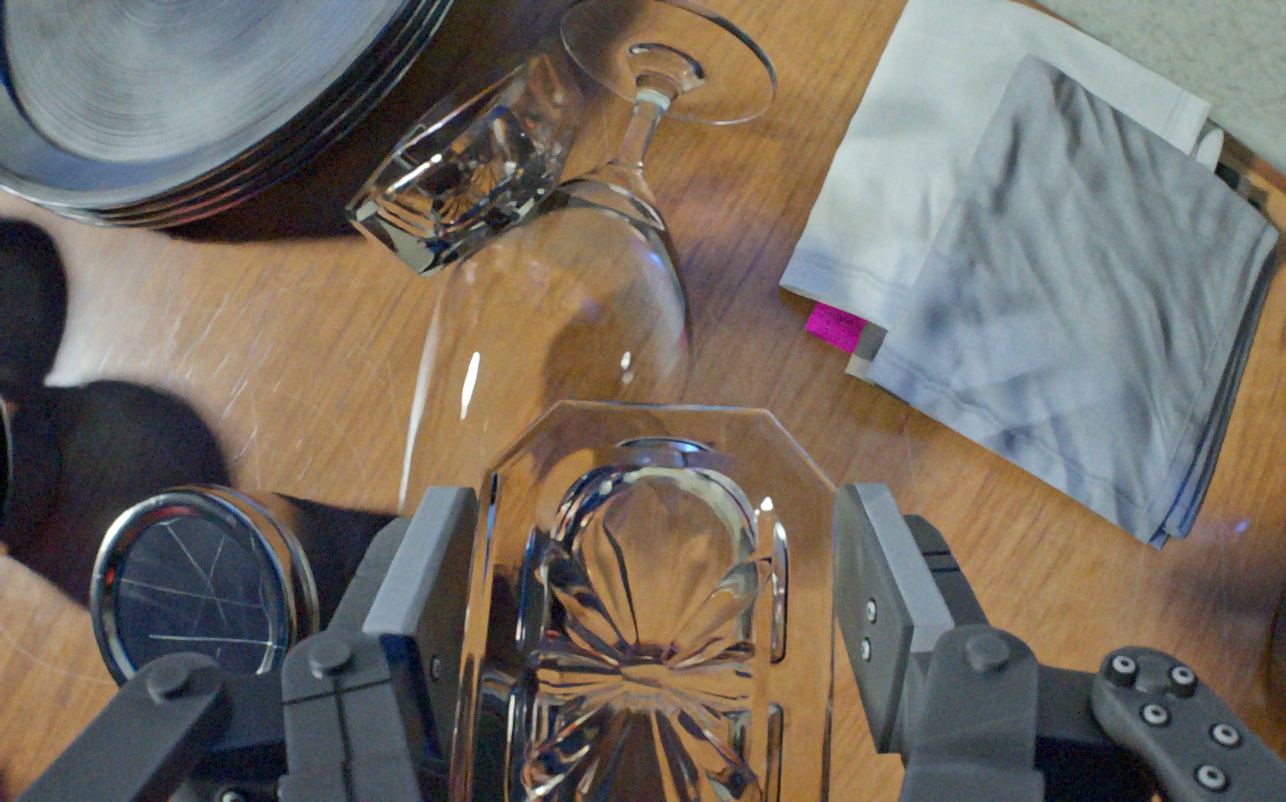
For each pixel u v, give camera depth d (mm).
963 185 244
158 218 239
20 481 227
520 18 273
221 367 261
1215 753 68
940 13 257
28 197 224
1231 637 243
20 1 255
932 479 252
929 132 250
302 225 266
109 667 206
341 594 245
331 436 257
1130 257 241
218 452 258
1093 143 244
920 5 260
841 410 255
